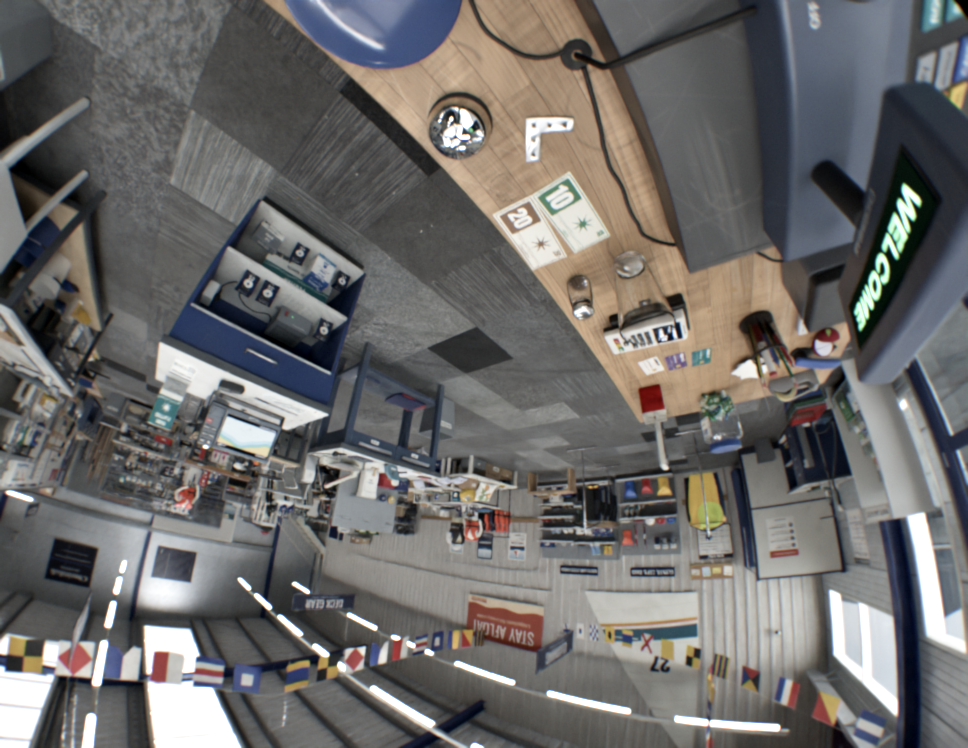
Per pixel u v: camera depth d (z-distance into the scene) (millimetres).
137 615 7177
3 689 1880
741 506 4468
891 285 124
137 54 636
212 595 9401
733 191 269
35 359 1207
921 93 59
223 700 4854
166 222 1406
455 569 8309
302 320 1510
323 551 12640
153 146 995
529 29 233
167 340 853
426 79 290
